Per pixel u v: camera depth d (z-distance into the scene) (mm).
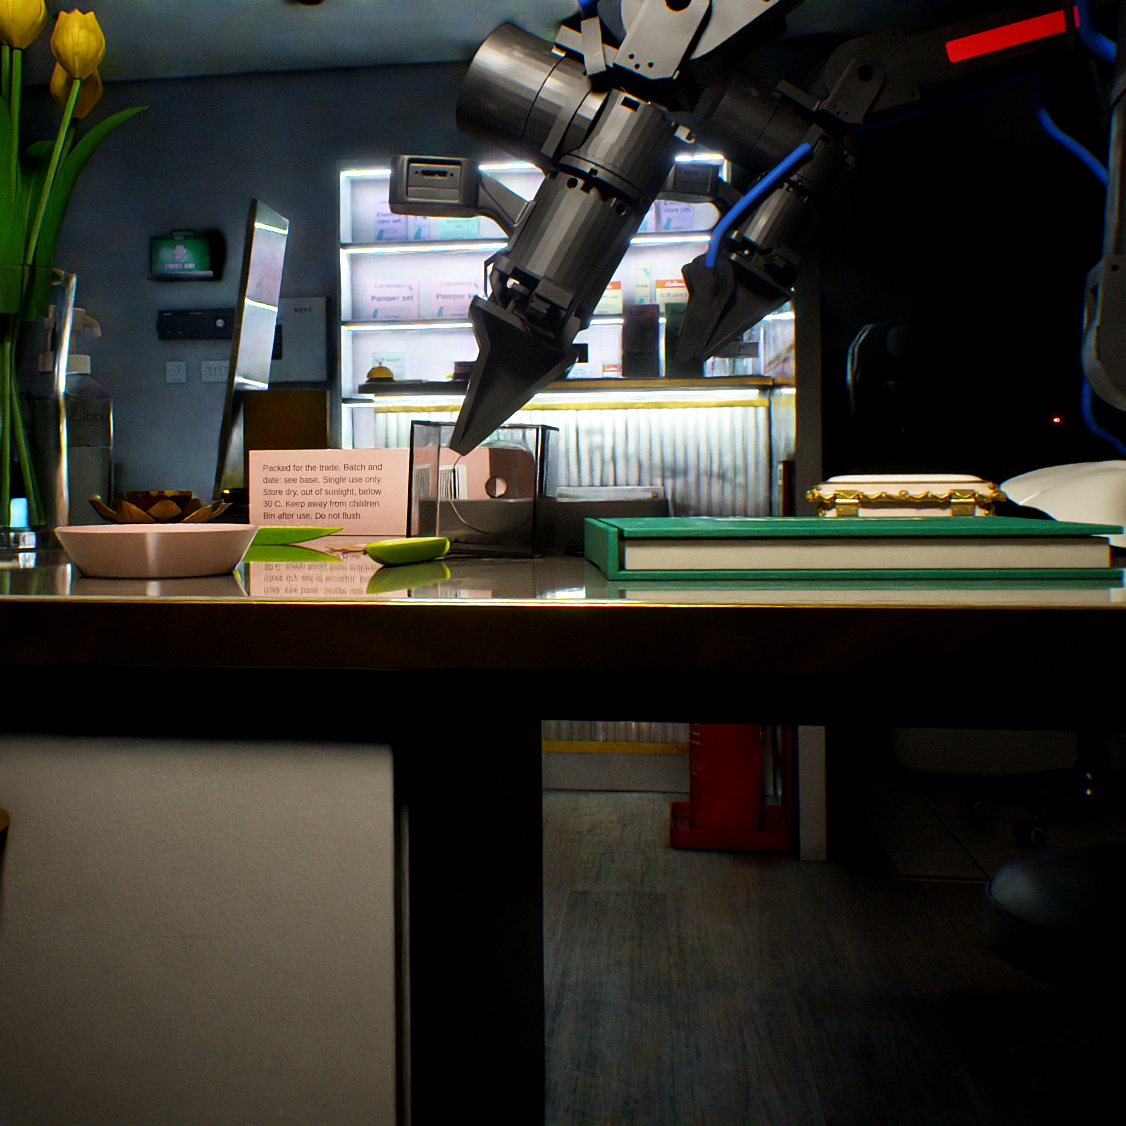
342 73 6001
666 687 943
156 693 609
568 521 985
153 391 6131
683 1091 2003
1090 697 898
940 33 1180
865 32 5577
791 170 1173
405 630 569
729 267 1146
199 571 702
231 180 6080
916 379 5140
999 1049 1346
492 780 925
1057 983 1291
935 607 534
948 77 1180
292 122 6036
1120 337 686
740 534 654
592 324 5783
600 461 3939
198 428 6095
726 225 1174
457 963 753
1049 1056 1323
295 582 662
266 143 6055
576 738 3940
